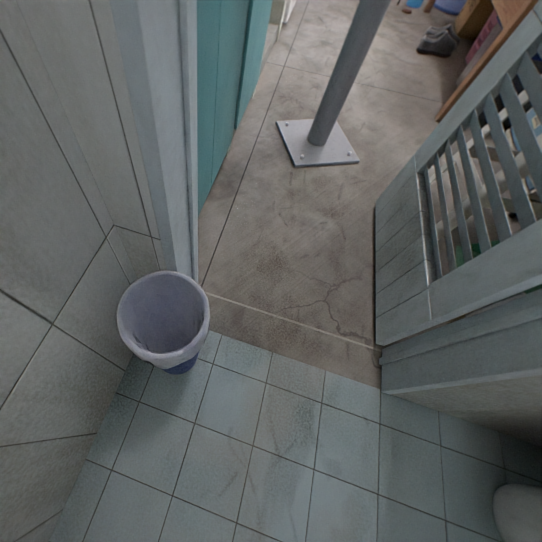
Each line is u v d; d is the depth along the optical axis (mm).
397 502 506
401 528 488
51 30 174
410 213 627
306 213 815
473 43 1385
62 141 234
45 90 204
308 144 940
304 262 735
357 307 682
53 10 164
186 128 269
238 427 548
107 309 414
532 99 411
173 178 280
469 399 467
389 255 669
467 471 533
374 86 1155
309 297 688
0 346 234
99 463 510
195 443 532
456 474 530
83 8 158
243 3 532
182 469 512
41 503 391
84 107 216
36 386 299
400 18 1482
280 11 1193
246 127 988
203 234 762
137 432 537
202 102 469
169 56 197
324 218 809
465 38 1402
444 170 780
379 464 531
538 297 340
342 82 762
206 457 523
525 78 431
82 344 372
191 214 381
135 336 419
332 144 946
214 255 732
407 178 681
